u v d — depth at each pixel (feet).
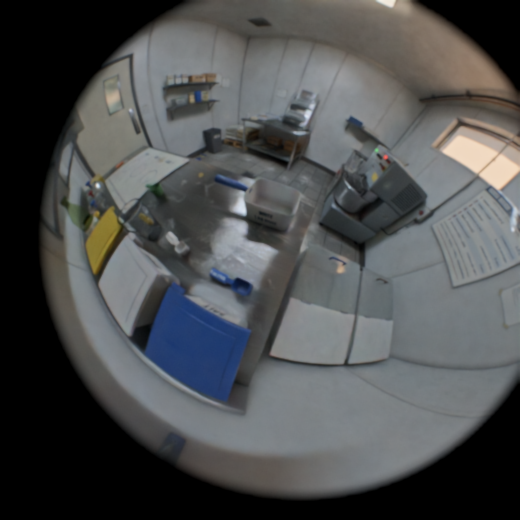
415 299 2.009
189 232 0.907
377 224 4.254
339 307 2.169
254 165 6.343
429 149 2.466
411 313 1.912
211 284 0.798
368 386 0.668
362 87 3.047
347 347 1.357
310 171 8.024
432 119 1.963
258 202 1.366
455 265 1.275
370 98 3.428
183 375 0.191
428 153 2.539
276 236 1.244
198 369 0.253
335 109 4.750
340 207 4.528
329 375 0.976
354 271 2.328
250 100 4.978
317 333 1.379
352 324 1.589
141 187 0.752
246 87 4.065
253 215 1.121
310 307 1.560
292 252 1.217
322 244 5.075
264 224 1.234
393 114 3.594
